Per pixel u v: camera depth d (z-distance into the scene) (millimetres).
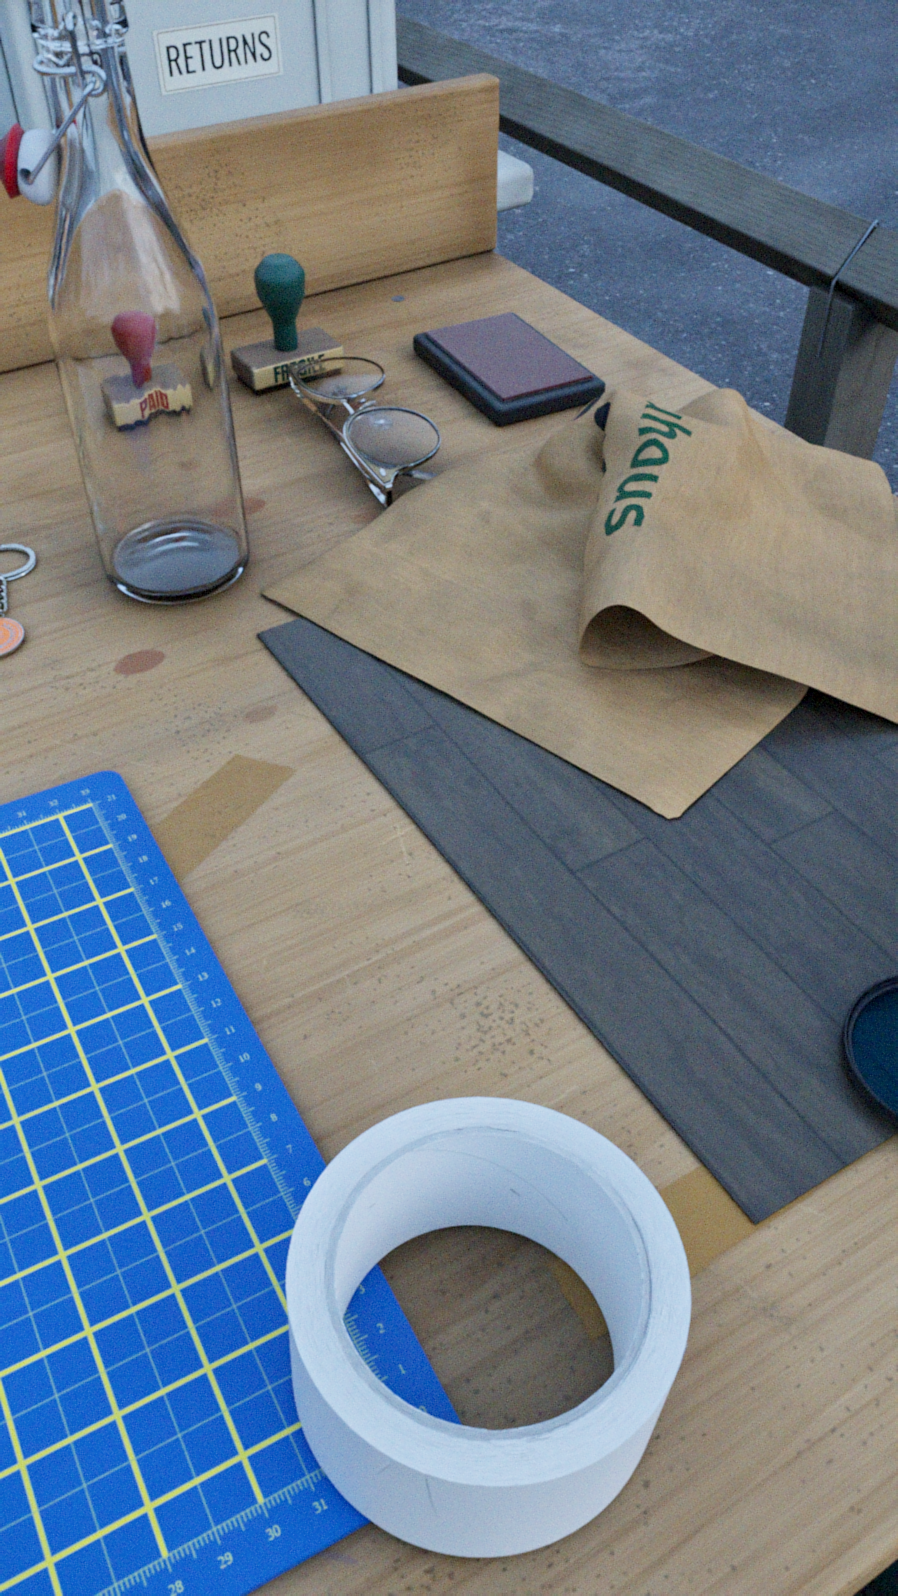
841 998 442
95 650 585
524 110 2321
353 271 862
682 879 482
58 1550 319
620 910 471
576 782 520
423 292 862
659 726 537
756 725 542
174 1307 363
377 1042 432
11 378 776
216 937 465
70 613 605
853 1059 419
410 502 651
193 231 788
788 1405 348
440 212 870
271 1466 333
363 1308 363
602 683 557
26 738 542
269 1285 368
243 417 740
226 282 819
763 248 1945
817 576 614
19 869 483
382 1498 307
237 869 488
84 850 490
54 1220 382
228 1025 432
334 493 681
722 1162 398
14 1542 321
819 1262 376
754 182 1964
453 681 563
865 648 572
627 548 553
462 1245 380
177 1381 348
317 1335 306
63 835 496
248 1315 361
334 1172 338
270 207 805
